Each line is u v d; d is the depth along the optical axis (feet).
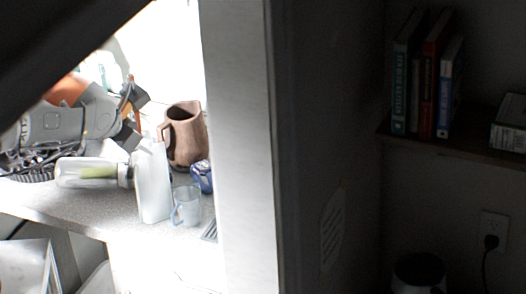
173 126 9.256
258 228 6.252
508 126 6.759
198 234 8.792
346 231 7.564
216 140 6.009
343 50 6.663
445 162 7.829
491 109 7.318
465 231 8.105
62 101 7.585
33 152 9.702
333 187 7.059
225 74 5.709
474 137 7.042
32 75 3.559
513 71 7.140
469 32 7.130
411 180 8.068
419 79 6.886
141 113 10.431
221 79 5.742
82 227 9.015
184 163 9.433
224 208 6.287
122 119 8.179
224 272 6.632
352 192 7.497
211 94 5.834
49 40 3.583
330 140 6.792
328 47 6.389
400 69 6.825
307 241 6.791
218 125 5.939
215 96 5.829
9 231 10.426
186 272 8.930
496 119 6.831
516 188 7.665
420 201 8.142
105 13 3.908
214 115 5.910
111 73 10.720
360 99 7.211
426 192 8.067
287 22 5.562
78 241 11.719
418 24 6.892
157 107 10.506
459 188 7.903
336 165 7.019
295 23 5.807
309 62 6.138
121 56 10.527
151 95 10.639
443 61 6.719
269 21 5.405
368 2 6.939
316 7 6.058
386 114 7.350
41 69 3.600
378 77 7.505
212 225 8.846
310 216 6.740
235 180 6.117
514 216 7.813
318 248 7.038
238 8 5.425
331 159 6.893
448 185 7.934
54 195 9.370
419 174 8.002
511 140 6.805
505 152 6.874
